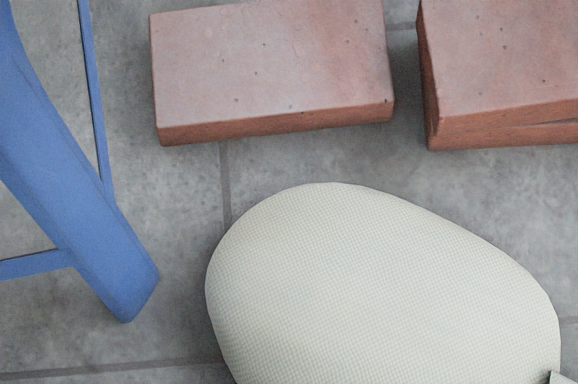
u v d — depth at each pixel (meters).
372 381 1.161
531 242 1.273
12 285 1.264
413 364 1.157
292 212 1.217
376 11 1.283
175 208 1.285
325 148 1.301
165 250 1.273
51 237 1.058
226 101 1.258
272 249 1.190
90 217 1.083
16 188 0.974
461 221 1.279
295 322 1.164
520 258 1.269
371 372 1.159
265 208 1.229
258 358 1.181
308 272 1.173
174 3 1.346
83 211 1.067
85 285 1.264
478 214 1.281
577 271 1.264
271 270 1.179
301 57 1.270
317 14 1.283
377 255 1.181
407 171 1.294
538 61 1.211
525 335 1.175
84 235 1.089
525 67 1.209
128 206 1.285
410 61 1.326
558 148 1.300
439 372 1.158
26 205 1.001
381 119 1.297
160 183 1.292
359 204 1.220
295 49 1.273
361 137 1.304
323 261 1.178
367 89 1.261
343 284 1.167
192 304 1.258
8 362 1.243
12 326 1.252
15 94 0.905
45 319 1.254
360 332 1.158
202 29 1.279
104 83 1.322
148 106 1.314
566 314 1.253
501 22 1.222
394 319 1.159
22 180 0.968
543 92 1.202
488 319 1.169
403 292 1.166
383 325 1.158
